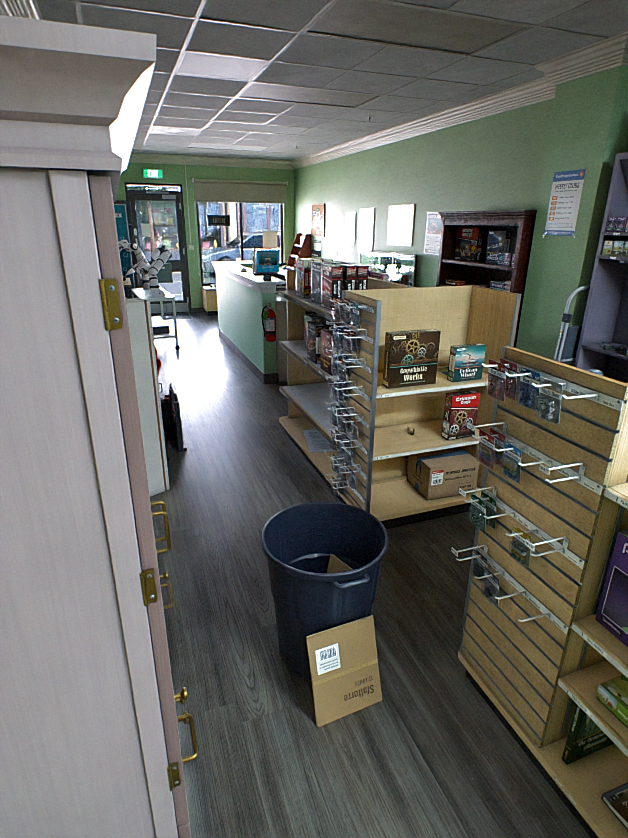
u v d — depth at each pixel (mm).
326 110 5106
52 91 419
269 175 9492
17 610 583
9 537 551
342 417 2800
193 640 2179
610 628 1388
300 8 2662
